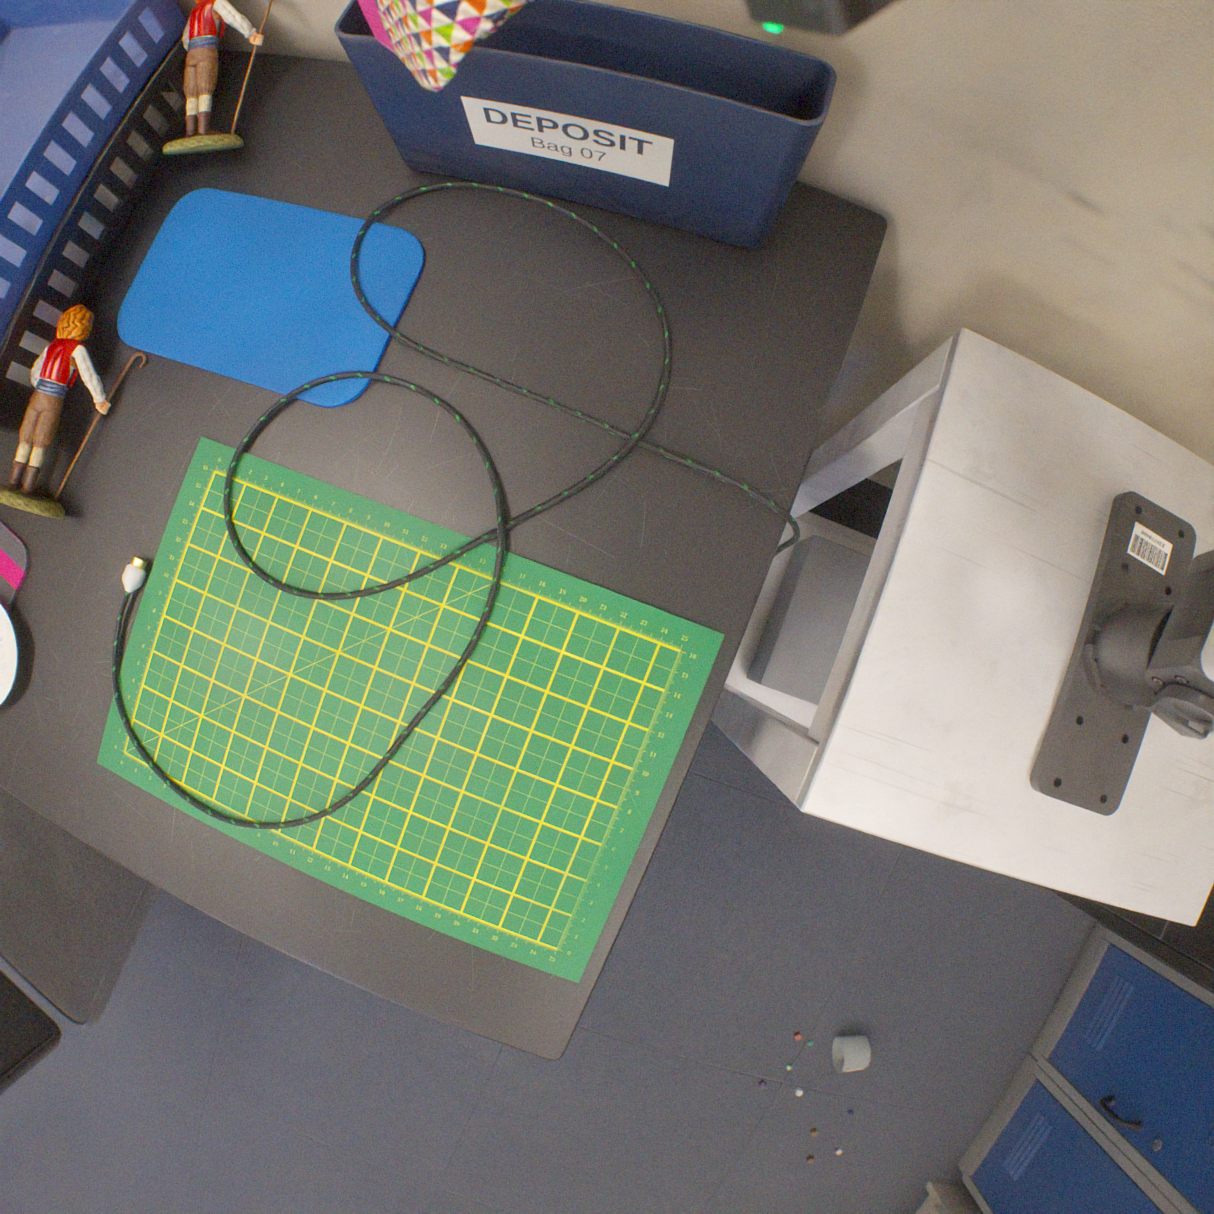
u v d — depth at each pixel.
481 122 0.371
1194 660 0.266
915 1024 1.173
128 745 0.442
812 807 0.407
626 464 0.449
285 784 0.442
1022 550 0.410
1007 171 0.364
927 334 0.606
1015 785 0.407
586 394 0.449
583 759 0.442
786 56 0.306
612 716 0.443
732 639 0.447
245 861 0.444
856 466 0.653
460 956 0.443
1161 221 0.330
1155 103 0.252
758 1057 1.173
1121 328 0.453
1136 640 0.353
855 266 0.451
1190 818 0.407
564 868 0.441
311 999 1.175
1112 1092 0.897
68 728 0.446
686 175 0.379
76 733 0.446
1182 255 0.345
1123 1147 0.800
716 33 0.304
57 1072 1.169
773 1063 1.173
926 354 0.642
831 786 0.407
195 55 0.385
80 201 0.392
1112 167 0.313
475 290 0.451
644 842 0.445
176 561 0.445
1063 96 0.284
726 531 0.448
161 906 1.178
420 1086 1.172
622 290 0.451
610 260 0.451
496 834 0.442
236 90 0.455
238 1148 1.168
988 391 0.412
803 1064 1.172
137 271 0.452
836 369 0.450
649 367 0.450
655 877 1.179
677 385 0.450
